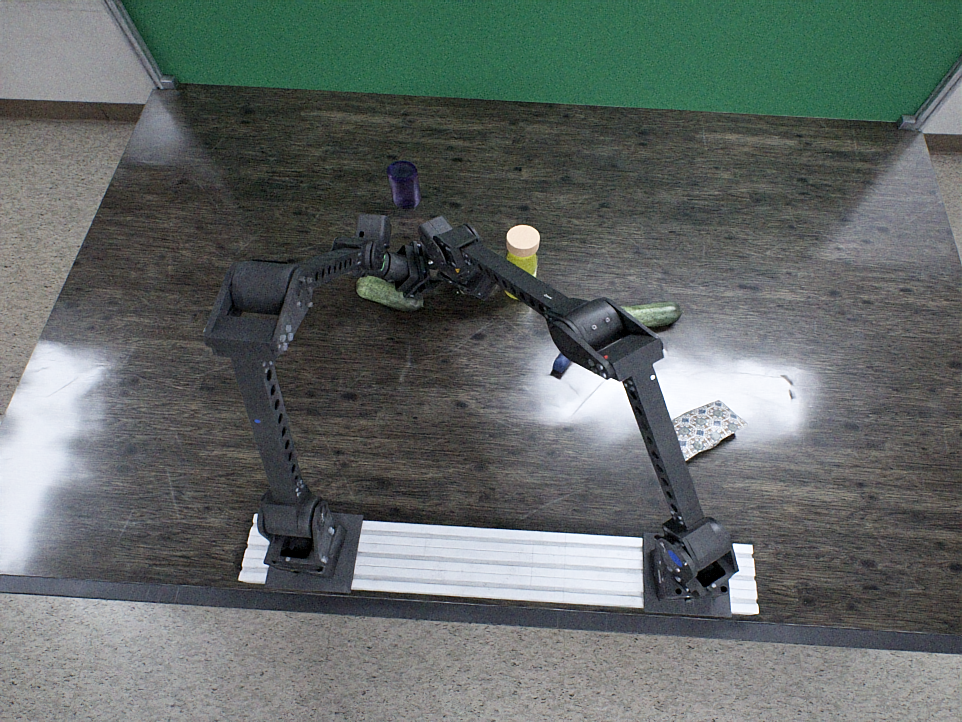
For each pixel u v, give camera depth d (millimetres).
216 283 1409
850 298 1418
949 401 1311
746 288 1425
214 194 1519
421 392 1301
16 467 1218
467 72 1600
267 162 1566
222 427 1261
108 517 1179
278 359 1329
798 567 1159
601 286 1422
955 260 1469
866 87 1570
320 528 980
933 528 1195
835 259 1465
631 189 1547
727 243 1480
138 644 1739
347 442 1251
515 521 1188
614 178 1561
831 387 1321
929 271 1454
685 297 1412
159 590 1127
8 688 1687
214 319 746
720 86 1593
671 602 1086
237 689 1694
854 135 1638
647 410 837
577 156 1591
